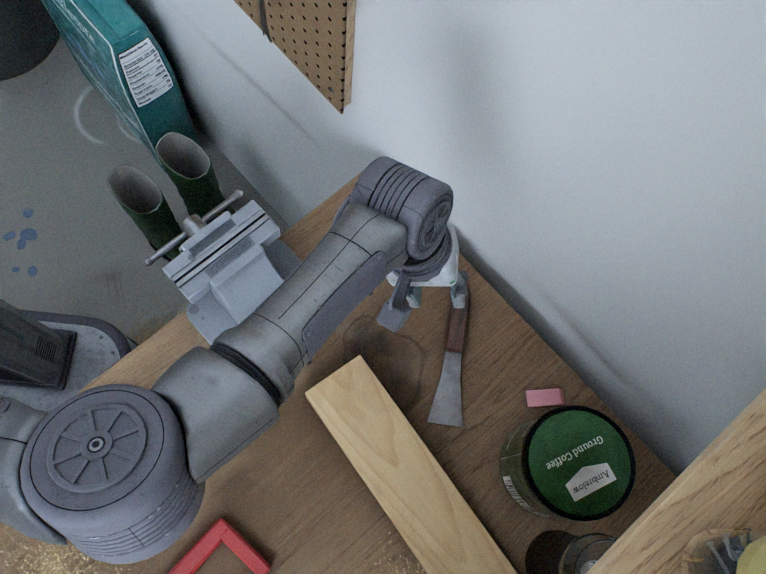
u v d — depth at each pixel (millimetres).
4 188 1973
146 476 449
